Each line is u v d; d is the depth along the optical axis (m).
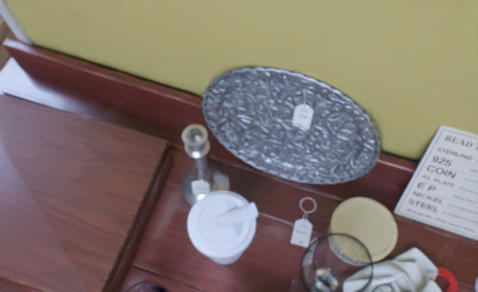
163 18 0.675
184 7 0.637
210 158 0.833
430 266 0.725
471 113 0.629
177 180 0.821
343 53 0.608
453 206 0.749
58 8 0.750
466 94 0.600
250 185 0.817
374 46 0.577
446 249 0.769
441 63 0.566
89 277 0.667
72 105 0.887
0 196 0.720
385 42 0.565
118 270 0.705
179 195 0.809
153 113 0.879
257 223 0.788
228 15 0.619
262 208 0.799
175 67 0.784
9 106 0.787
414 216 0.785
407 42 0.554
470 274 0.753
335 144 0.755
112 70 0.873
